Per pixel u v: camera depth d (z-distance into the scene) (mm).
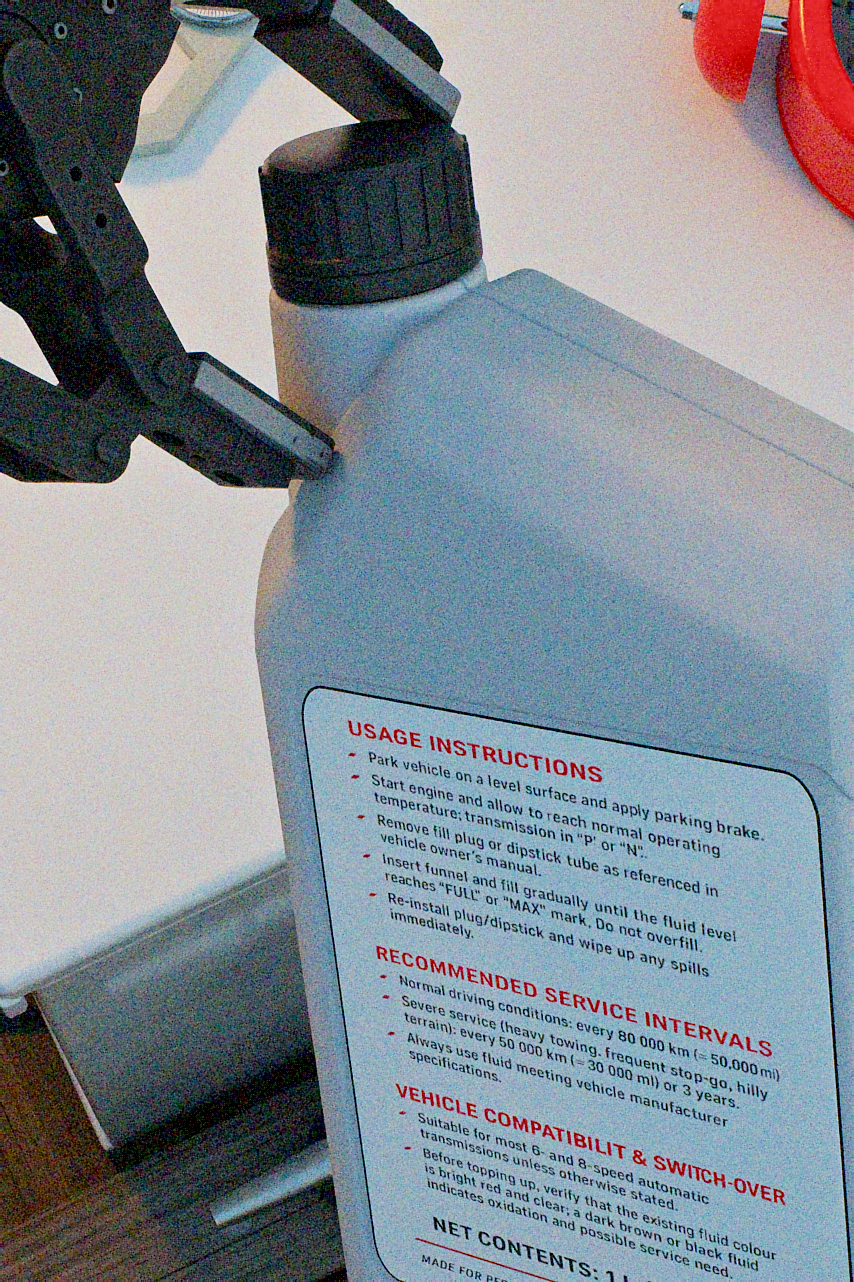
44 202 506
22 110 494
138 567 907
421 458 542
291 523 576
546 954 578
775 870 534
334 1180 650
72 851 893
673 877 549
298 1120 1413
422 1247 640
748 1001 551
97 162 508
